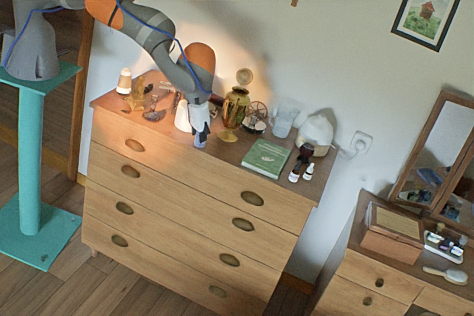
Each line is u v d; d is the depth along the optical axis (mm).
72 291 2101
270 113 2130
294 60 1979
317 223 2288
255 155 1745
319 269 2406
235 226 1787
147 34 1439
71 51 4449
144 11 1436
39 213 2282
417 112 1866
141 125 1763
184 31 2112
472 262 1816
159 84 2112
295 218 1699
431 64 1759
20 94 1881
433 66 1759
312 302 2073
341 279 1786
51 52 1797
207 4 2013
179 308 2197
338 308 1856
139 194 1940
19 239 2257
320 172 1806
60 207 2568
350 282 1776
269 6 1915
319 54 1925
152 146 1804
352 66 1893
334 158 1937
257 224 1775
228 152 1754
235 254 1883
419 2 1666
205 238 1906
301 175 1749
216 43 2080
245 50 2043
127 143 1818
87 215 2128
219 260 1931
